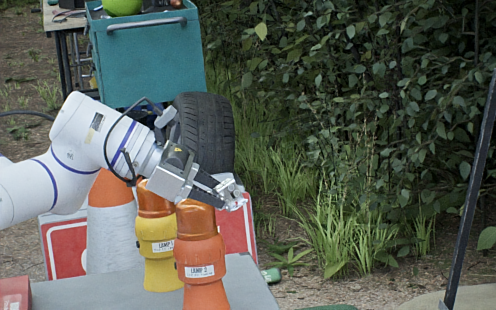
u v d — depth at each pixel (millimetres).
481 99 3918
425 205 4703
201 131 4504
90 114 2027
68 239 3262
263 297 2324
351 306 3791
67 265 3274
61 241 3259
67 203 2116
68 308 2367
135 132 2040
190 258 2209
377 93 4540
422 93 4944
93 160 2053
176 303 2337
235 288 2386
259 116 6255
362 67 4269
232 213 3352
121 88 5088
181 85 5130
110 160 2037
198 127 4518
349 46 4445
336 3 4615
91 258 2806
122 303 2365
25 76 9183
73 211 2150
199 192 2045
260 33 4608
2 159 2051
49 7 6481
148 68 5087
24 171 2026
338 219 4624
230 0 7357
